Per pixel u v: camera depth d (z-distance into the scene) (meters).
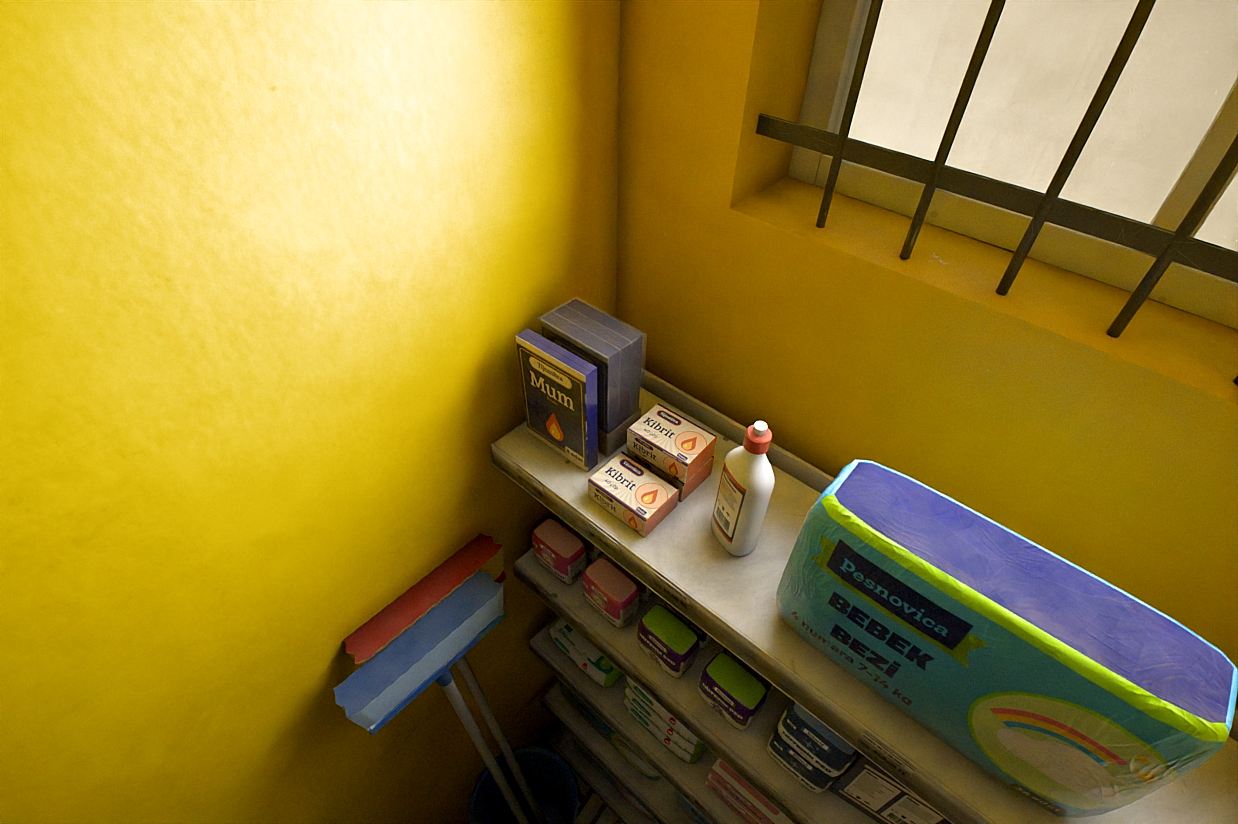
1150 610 0.489
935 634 0.535
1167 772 0.453
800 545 0.625
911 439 0.781
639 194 0.882
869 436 0.825
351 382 0.709
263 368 0.617
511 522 1.134
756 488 0.698
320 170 0.565
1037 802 0.571
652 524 0.813
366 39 0.540
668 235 0.886
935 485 0.792
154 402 0.550
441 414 0.852
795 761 0.859
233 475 0.648
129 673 0.663
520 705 1.623
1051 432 0.651
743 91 0.691
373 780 1.206
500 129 0.697
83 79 0.410
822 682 0.675
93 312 0.481
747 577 0.773
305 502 0.741
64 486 0.525
